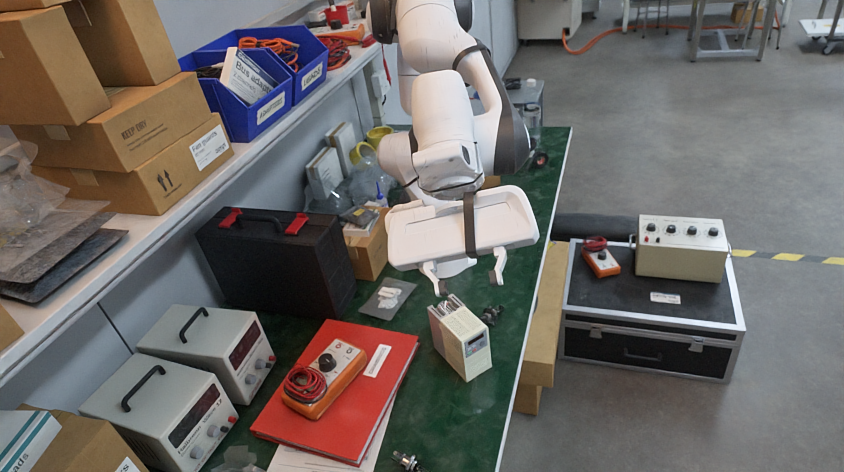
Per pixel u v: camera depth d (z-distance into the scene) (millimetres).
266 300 1353
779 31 4434
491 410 1057
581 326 1987
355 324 1267
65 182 887
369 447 1024
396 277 1432
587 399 1968
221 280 1361
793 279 2326
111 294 1140
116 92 874
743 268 2421
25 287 717
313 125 1855
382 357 1171
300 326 1324
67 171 870
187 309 1176
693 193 2951
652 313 1889
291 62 1218
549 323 1655
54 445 829
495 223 667
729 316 1833
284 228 1246
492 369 1139
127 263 796
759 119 3546
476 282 1374
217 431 1034
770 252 2484
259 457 1037
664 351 1938
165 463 994
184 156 906
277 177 1677
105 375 1142
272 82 1132
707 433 1800
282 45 1242
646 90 4165
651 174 3165
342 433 1027
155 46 867
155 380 1035
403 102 1185
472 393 1095
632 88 4231
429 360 1182
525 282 1350
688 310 1879
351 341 1223
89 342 1100
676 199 2925
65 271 740
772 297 2257
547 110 4097
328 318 1319
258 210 1331
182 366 1057
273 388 1174
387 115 2453
